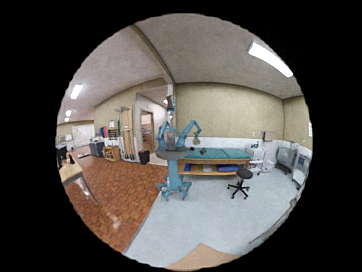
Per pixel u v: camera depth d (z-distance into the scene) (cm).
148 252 28.4
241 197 113.8
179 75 165.8
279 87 94.3
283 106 144.4
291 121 117.2
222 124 211.0
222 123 210.5
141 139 297.2
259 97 169.4
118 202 97.6
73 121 321.3
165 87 230.7
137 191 139.5
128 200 110.0
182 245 46.5
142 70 155.2
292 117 108.6
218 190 146.9
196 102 211.6
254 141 199.7
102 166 211.0
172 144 110.1
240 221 66.5
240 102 188.1
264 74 87.2
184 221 84.6
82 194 63.7
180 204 118.3
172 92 188.2
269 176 145.2
